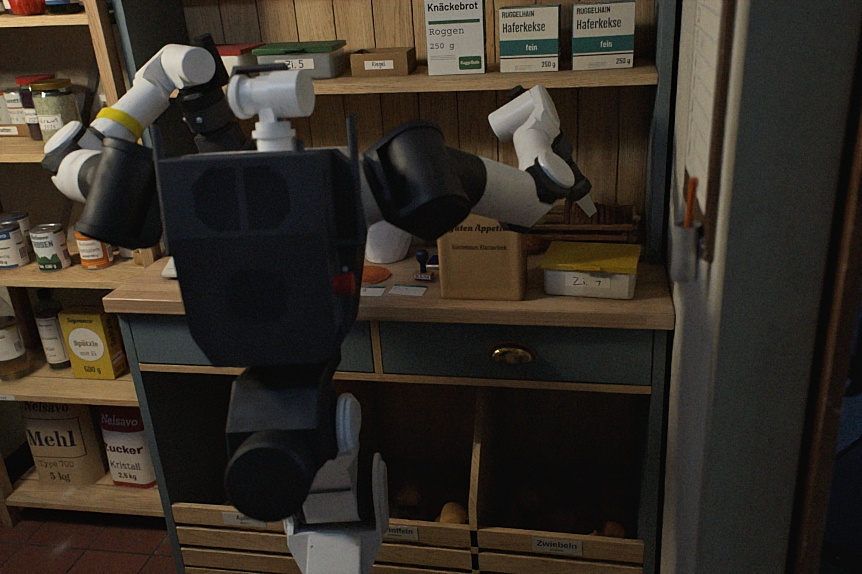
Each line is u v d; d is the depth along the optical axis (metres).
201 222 0.993
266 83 1.141
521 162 1.422
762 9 0.798
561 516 1.927
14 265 2.078
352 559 1.487
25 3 1.739
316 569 1.483
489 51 1.842
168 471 1.917
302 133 2.009
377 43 1.885
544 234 1.807
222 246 1.001
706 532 1.052
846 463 2.094
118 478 2.334
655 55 1.669
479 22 1.664
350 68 1.913
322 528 1.537
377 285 1.677
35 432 2.302
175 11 1.912
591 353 1.555
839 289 0.876
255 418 1.087
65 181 1.275
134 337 1.754
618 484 2.157
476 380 1.630
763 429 0.978
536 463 2.265
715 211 0.980
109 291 2.334
